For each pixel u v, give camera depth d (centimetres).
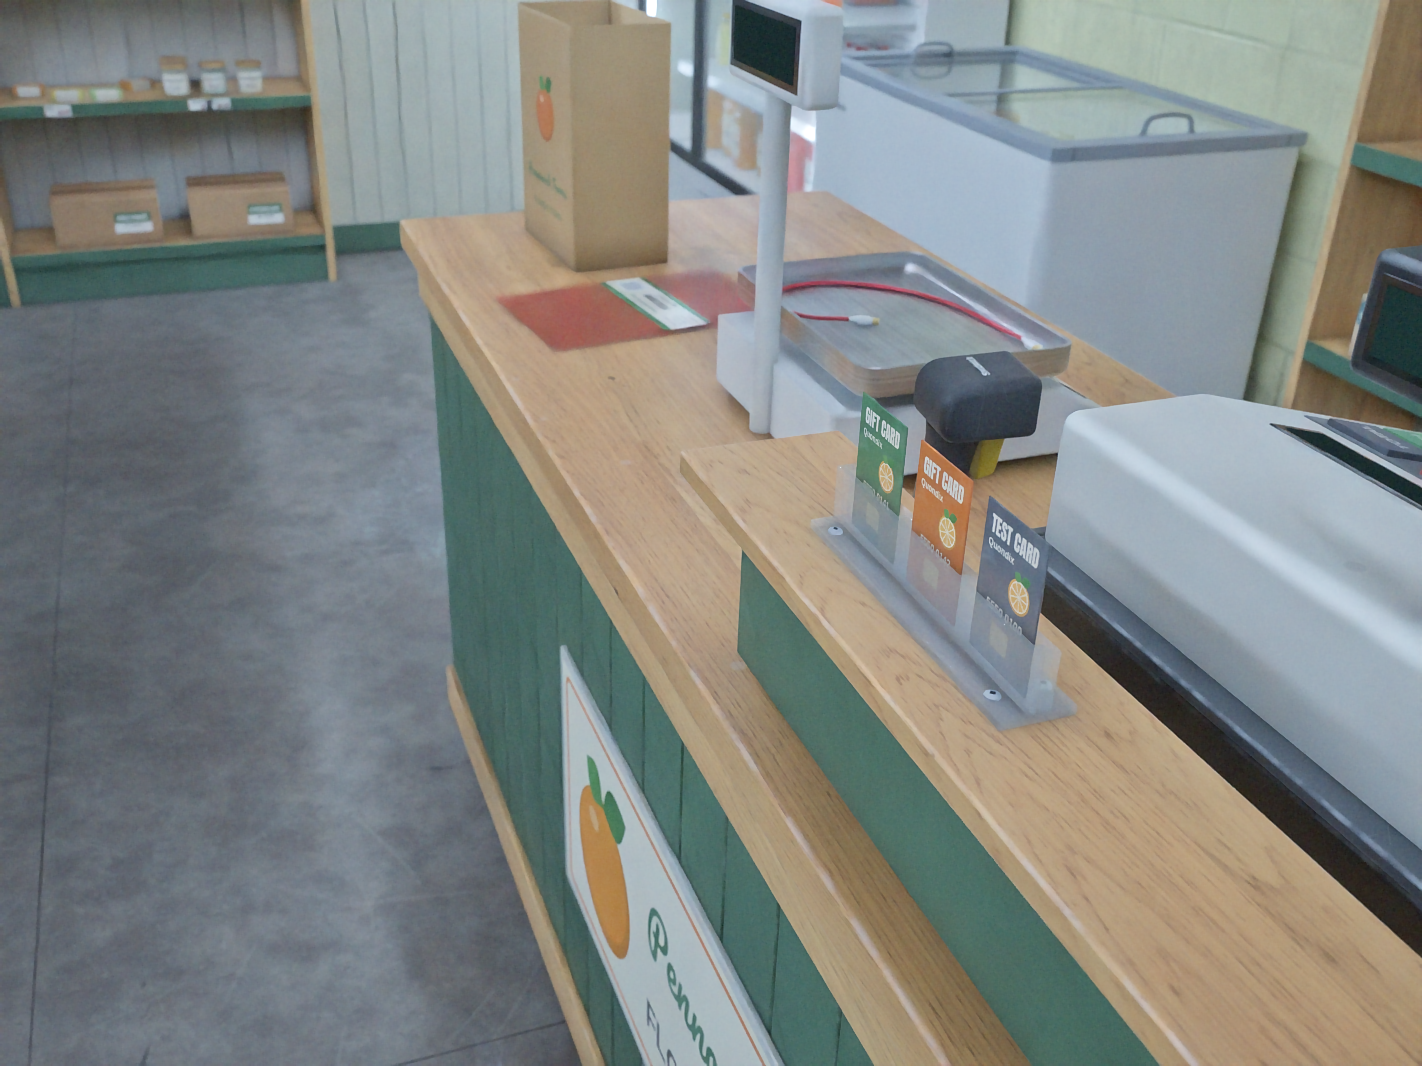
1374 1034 51.0
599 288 173.7
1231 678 79.5
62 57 431.8
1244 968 53.7
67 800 226.0
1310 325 257.1
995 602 69.6
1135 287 290.7
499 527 176.4
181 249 439.8
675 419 138.4
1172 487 82.5
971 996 72.9
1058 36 371.5
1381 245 254.2
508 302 166.7
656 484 125.4
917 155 317.6
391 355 404.0
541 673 164.6
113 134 446.6
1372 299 68.4
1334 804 71.1
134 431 352.8
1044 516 121.9
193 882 210.1
